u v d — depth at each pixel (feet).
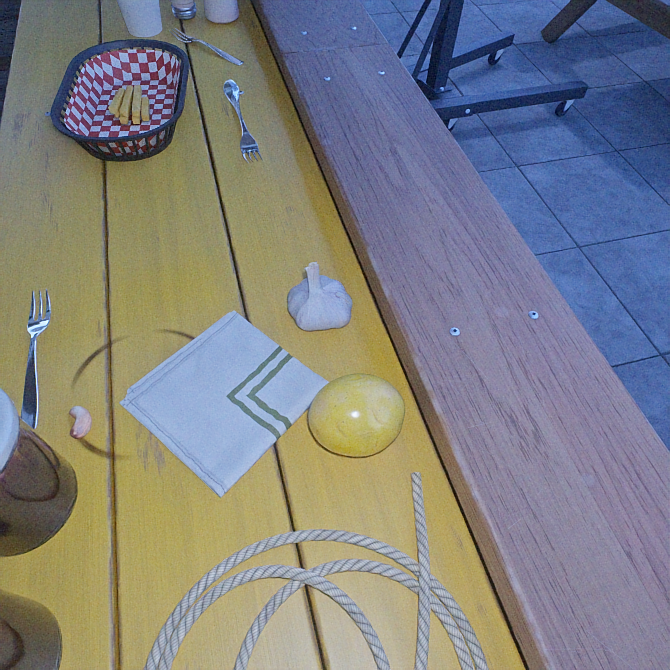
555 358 1.382
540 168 7.275
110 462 1.346
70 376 1.483
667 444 4.837
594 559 1.084
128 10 2.562
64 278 1.698
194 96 2.367
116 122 2.208
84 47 2.593
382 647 1.100
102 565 1.194
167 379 1.470
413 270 1.552
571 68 8.985
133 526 1.247
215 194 1.972
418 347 1.387
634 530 1.123
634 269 6.173
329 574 1.189
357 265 1.781
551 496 1.160
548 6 10.444
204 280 1.715
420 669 1.072
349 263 1.784
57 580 1.172
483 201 1.752
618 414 1.289
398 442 1.400
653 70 9.050
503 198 6.858
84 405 1.431
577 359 1.383
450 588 1.192
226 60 2.568
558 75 8.827
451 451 1.233
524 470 1.194
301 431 1.409
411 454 1.381
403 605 1.167
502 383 1.330
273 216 1.911
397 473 1.349
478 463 1.200
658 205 6.891
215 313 1.636
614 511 1.146
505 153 7.455
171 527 1.249
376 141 1.933
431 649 1.119
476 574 1.211
